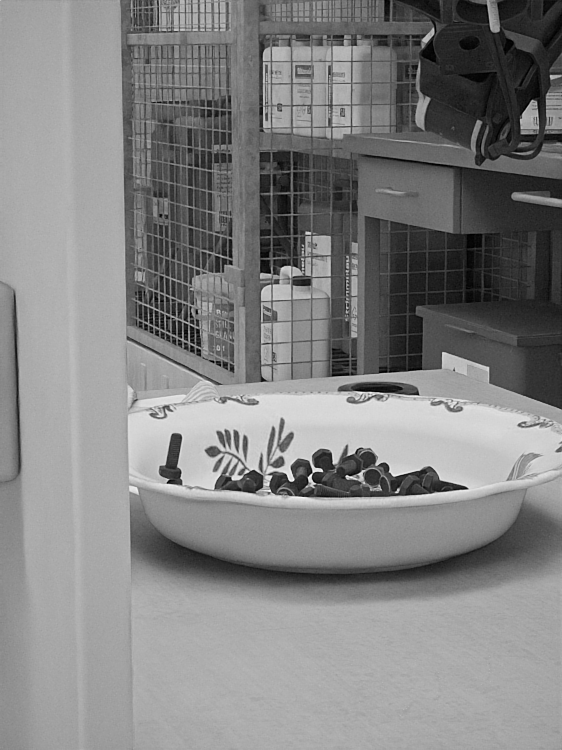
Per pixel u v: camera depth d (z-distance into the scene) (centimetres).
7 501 41.8
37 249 37.4
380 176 389.9
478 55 160.1
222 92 653.6
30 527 39.8
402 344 459.7
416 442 116.6
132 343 500.6
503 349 369.0
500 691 80.9
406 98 464.5
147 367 488.0
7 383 39.6
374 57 439.3
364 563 96.9
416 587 96.6
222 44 419.7
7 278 40.2
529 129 393.0
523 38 171.9
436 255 458.9
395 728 76.6
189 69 686.6
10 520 41.6
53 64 35.1
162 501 100.4
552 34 173.4
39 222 37.1
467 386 154.3
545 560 101.7
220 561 101.6
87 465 35.9
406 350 432.4
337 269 484.7
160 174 575.7
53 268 36.2
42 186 36.6
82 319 35.3
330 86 451.4
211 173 526.4
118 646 36.8
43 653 39.4
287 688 81.4
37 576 39.4
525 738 75.4
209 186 526.9
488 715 78.0
